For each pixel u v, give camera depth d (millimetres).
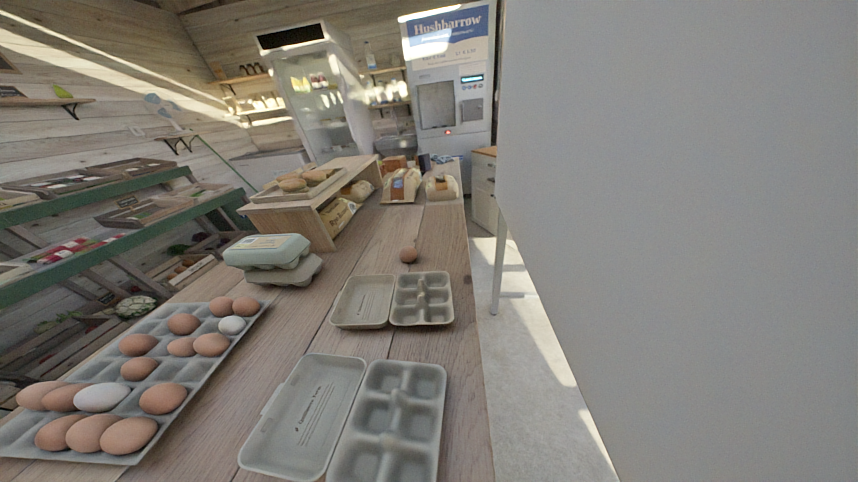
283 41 1996
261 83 2749
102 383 354
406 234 752
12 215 1229
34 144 1546
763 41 104
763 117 105
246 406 349
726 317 124
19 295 1039
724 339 126
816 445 95
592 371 260
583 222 261
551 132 332
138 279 1452
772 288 105
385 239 740
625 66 185
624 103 189
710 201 129
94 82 1822
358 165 935
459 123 2315
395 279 515
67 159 1674
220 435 320
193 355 423
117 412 345
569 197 290
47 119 1601
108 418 314
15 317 1446
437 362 373
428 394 331
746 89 110
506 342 1184
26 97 1472
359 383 328
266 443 299
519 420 900
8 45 1474
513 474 775
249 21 2384
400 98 2606
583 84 245
